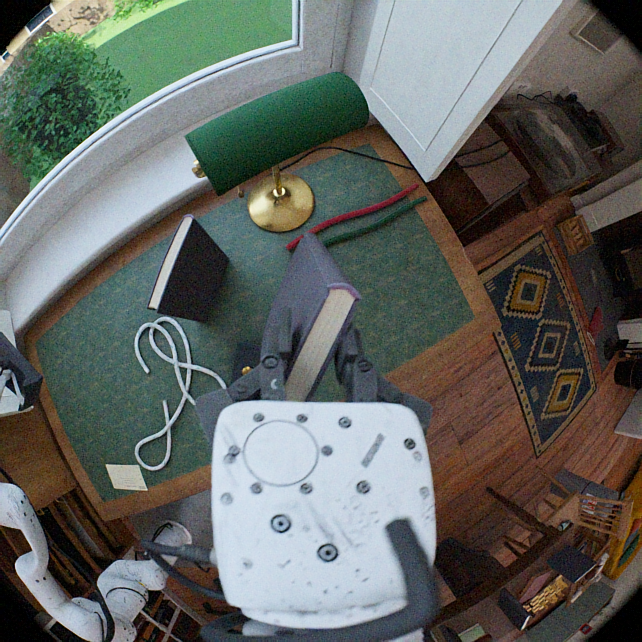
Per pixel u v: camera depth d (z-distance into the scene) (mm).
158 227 640
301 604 67
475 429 1399
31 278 535
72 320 605
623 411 1490
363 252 661
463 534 1344
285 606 66
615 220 1233
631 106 618
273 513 94
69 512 926
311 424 127
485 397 1416
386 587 74
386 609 61
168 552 87
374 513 98
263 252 649
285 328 175
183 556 86
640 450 1490
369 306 653
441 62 322
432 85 382
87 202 564
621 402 1493
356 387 155
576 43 314
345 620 56
